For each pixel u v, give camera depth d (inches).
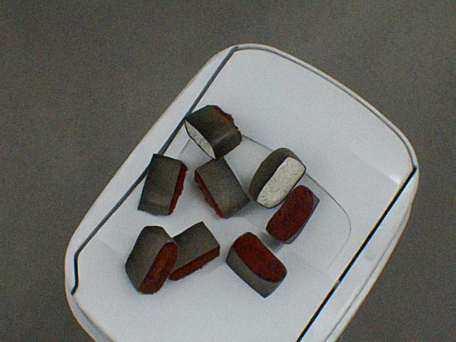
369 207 33.70
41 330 49.03
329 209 34.00
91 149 51.89
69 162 51.65
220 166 33.41
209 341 31.87
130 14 54.23
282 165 32.53
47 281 49.77
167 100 52.80
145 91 52.92
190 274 32.84
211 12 54.39
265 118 34.39
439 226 51.16
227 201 33.21
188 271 32.38
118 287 32.28
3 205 50.87
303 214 32.79
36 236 50.44
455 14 54.80
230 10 54.46
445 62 53.91
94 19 54.09
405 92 53.31
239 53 34.79
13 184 51.22
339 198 33.86
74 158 51.72
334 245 33.84
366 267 33.38
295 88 34.46
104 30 53.91
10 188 51.15
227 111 34.58
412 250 50.75
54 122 52.28
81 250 33.19
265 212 34.21
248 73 34.61
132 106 52.65
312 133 34.13
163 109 52.65
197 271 32.95
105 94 52.81
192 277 32.80
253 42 53.93
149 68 53.32
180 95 34.79
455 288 50.21
